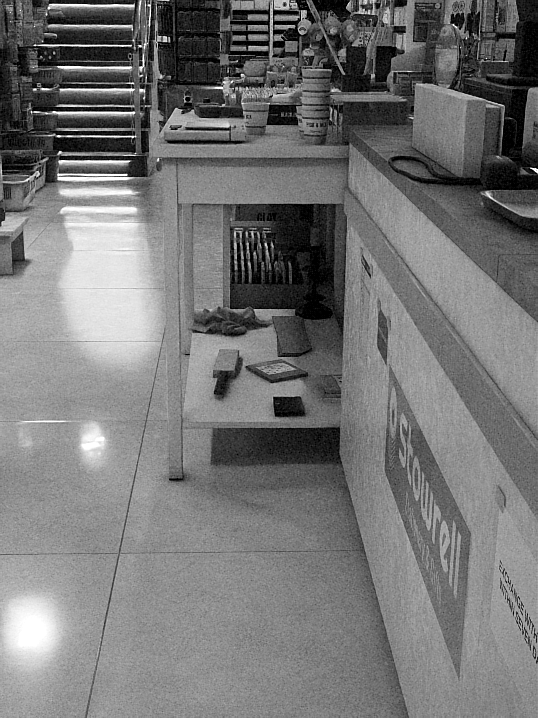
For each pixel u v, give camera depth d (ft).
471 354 3.816
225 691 5.908
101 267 16.175
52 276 15.573
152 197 22.759
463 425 3.995
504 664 3.413
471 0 25.109
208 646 6.335
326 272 13.483
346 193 7.665
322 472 8.816
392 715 5.714
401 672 5.457
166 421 9.920
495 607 3.511
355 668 6.130
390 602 5.819
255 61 18.601
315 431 9.706
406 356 5.266
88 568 7.231
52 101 26.538
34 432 9.627
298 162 7.865
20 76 27.262
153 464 8.948
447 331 4.157
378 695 5.884
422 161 5.497
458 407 4.081
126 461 9.005
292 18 39.004
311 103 7.735
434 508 4.546
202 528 7.818
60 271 15.892
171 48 25.071
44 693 5.877
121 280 15.365
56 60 27.501
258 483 8.594
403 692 5.397
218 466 8.919
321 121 7.780
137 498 8.304
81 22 28.515
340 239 11.552
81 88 27.060
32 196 22.331
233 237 15.242
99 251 17.312
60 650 6.282
